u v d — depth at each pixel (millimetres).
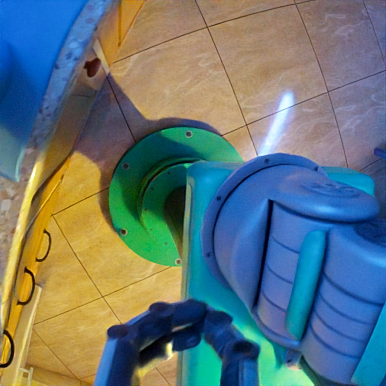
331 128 1335
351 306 202
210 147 1190
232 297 403
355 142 1383
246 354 168
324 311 226
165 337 198
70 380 1376
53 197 913
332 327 216
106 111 1116
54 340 1318
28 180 276
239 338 184
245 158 1283
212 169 366
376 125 1388
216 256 359
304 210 254
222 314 208
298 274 254
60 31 244
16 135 260
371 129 1387
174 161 1120
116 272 1292
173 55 1113
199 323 207
